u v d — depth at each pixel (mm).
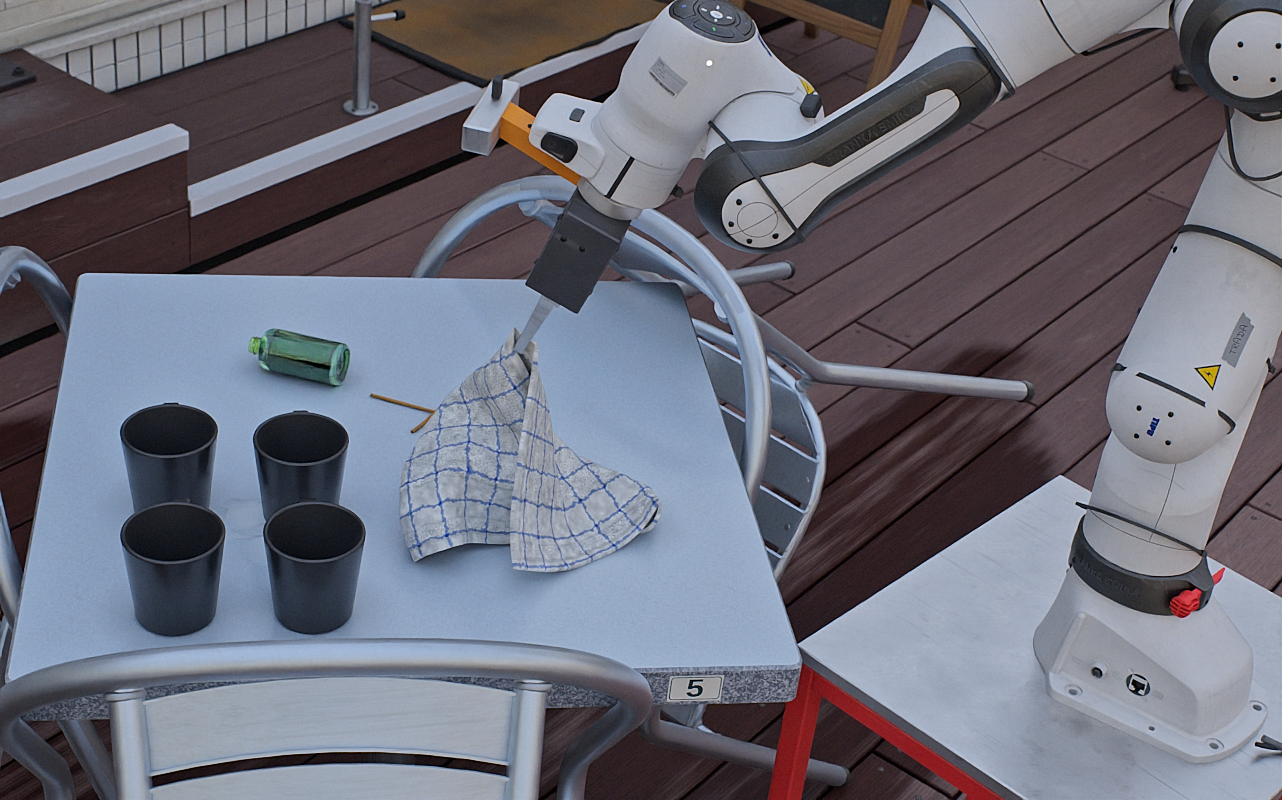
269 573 1723
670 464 2022
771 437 2398
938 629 1878
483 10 4522
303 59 4204
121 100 3626
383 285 2266
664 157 1616
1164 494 1711
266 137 3874
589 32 4479
